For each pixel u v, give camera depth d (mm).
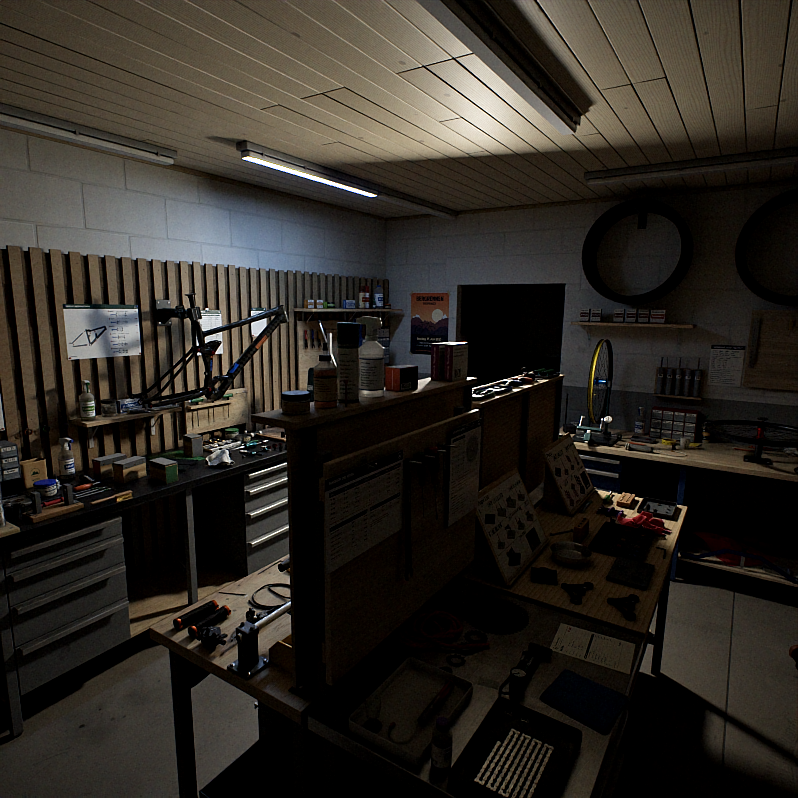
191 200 3495
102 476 2863
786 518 3848
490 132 2668
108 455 2947
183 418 3551
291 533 1211
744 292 3794
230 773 1818
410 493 1377
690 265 3950
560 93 2173
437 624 1613
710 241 3862
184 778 1669
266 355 4104
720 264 3848
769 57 1843
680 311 4027
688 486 4109
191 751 1676
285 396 1225
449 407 1795
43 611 2352
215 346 3273
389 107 2348
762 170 3333
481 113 2407
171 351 3437
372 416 1425
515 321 7427
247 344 3938
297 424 1161
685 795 2079
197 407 3536
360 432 1387
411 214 5080
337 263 4769
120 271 3112
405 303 5323
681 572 3840
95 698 2553
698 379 3971
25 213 2718
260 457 3317
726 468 3394
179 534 3637
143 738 2321
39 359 2805
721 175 3469
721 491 4048
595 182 3406
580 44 1767
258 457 3317
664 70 1963
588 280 4099
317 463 1178
